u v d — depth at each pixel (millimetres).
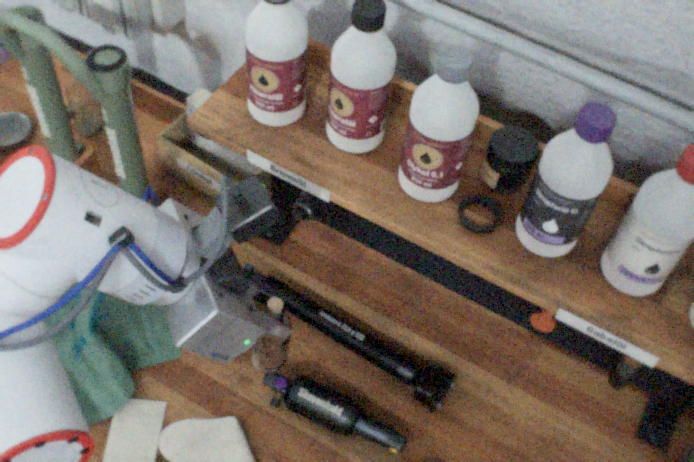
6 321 571
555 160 755
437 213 806
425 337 1142
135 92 1381
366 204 806
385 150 850
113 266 598
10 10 946
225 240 671
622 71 865
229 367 1092
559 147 696
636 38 791
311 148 844
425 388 1056
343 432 1021
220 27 1246
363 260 1212
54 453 545
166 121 1347
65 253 567
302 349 1117
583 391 1110
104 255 587
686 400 1012
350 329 1104
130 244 587
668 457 1060
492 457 1044
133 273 612
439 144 739
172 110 1363
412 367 1074
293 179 827
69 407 554
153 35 1402
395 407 1076
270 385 1046
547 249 770
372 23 722
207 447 1019
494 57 955
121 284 616
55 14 1534
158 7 1207
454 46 700
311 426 1052
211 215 677
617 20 784
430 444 1049
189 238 670
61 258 569
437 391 1060
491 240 791
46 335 551
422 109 783
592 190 698
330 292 1175
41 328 592
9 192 568
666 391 1027
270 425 1048
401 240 1098
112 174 1273
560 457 1051
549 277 770
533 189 739
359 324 1147
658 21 759
